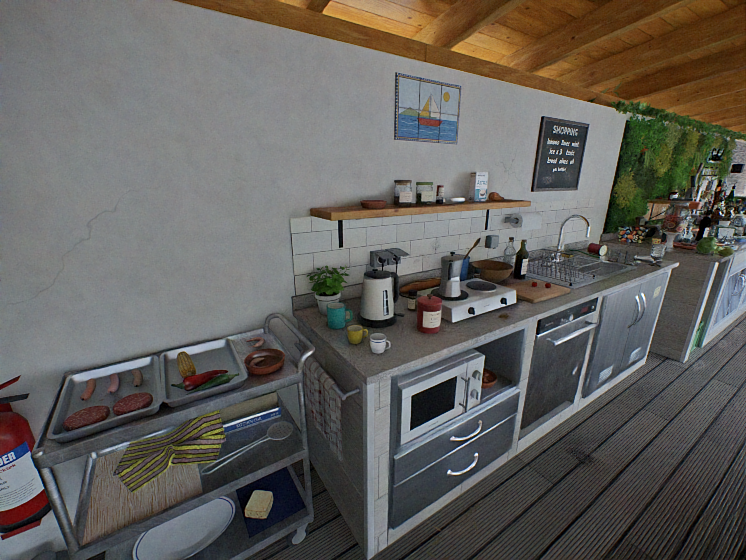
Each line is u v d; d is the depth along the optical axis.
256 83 1.298
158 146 1.180
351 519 1.472
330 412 1.309
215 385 1.113
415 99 1.698
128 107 1.110
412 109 1.708
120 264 1.206
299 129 1.430
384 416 1.217
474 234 2.208
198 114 1.220
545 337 1.729
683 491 1.701
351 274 1.754
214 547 1.290
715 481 1.760
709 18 2.115
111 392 1.089
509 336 1.716
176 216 1.264
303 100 1.409
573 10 1.929
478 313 1.554
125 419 0.967
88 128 1.070
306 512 1.427
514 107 2.124
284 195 1.467
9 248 1.041
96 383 1.156
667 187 3.743
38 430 1.197
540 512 1.590
